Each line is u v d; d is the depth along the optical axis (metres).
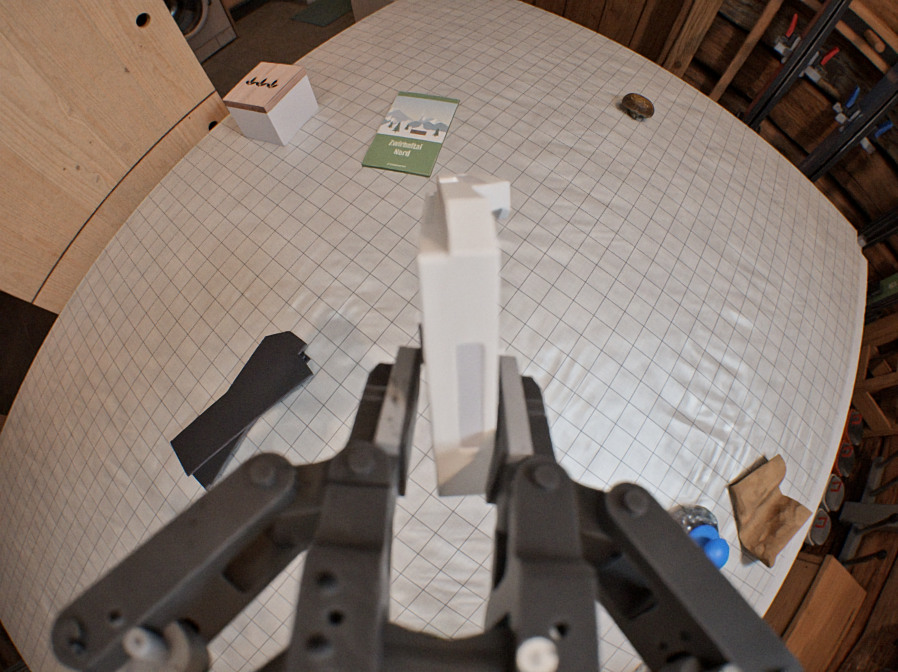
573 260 0.455
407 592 0.354
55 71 0.265
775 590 0.323
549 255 0.458
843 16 0.310
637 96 0.489
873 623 0.437
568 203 0.479
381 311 0.441
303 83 0.476
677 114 0.538
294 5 1.985
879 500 0.724
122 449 0.395
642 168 0.498
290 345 0.415
